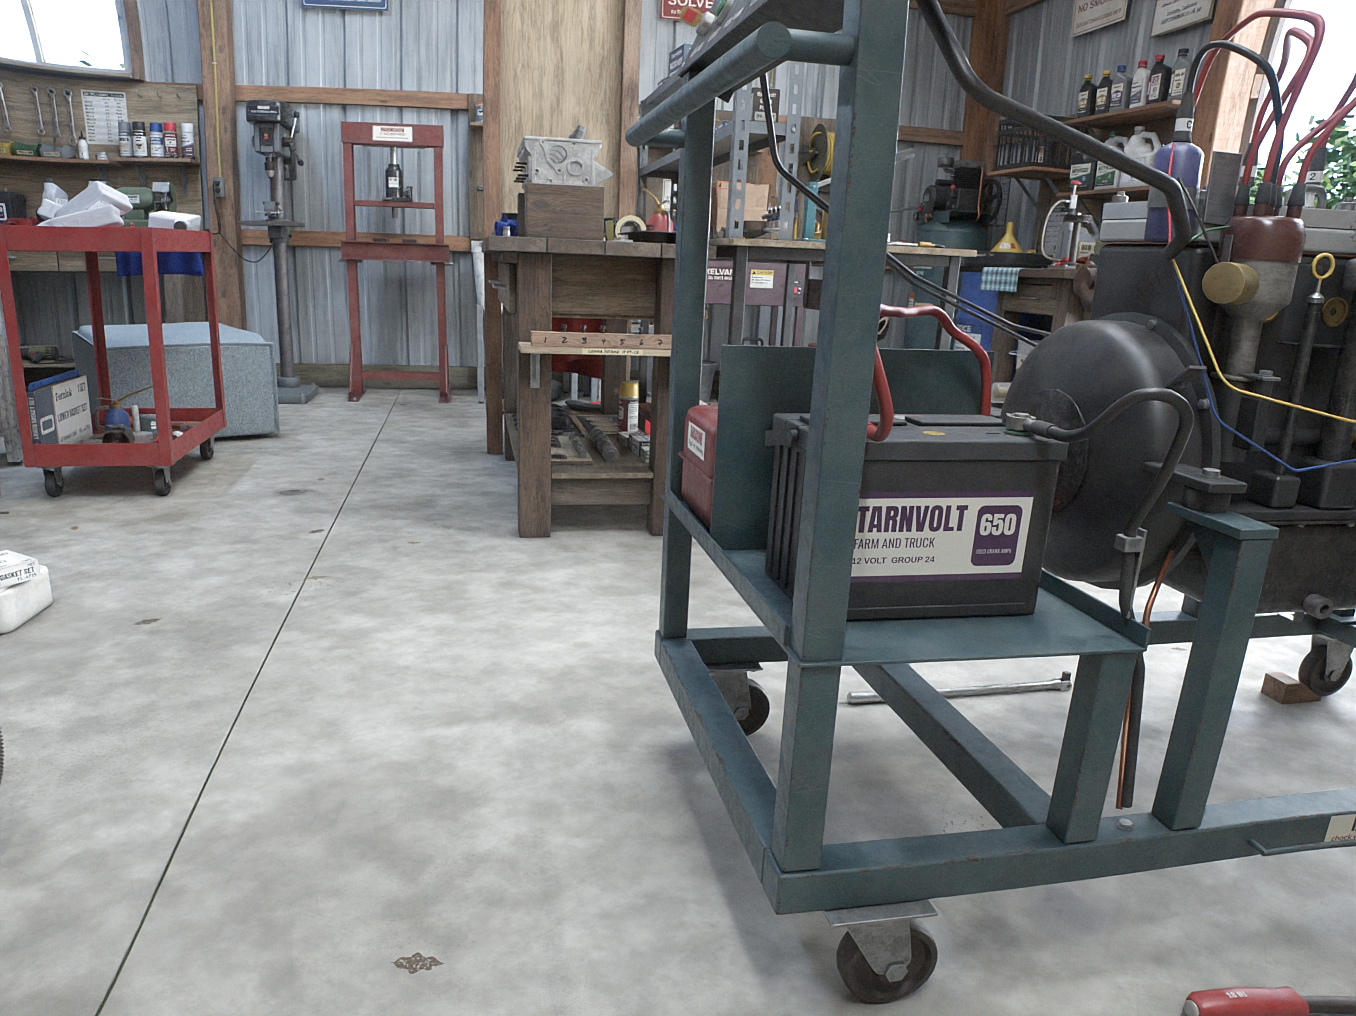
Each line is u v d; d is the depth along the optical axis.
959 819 1.402
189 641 1.922
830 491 0.831
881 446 0.929
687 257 1.353
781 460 1.060
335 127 5.216
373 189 5.353
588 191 2.467
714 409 1.342
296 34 5.031
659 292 2.622
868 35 0.721
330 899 1.170
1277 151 1.027
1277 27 3.732
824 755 0.914
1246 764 1.582
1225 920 1.178
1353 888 1.252
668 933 1.138
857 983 1.024
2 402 3.302
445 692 1.746
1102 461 1.125
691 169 1.318
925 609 0.994
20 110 4.846
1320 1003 1.021
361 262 5.141
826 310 0.802
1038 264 4.948
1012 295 4.675
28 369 5.239
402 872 1.230
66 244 2.716
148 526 2.700
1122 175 4.336
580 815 1.375
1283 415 1.168
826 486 0.829
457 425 4.528
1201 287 1.106
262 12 4.968
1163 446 1.067
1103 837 1.024
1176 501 1.086
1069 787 1.000
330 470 3.485
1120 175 4.391
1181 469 1.036
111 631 1.951
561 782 1.460
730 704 1.586
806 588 0.862
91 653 1.839
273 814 1.343
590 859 1.275
